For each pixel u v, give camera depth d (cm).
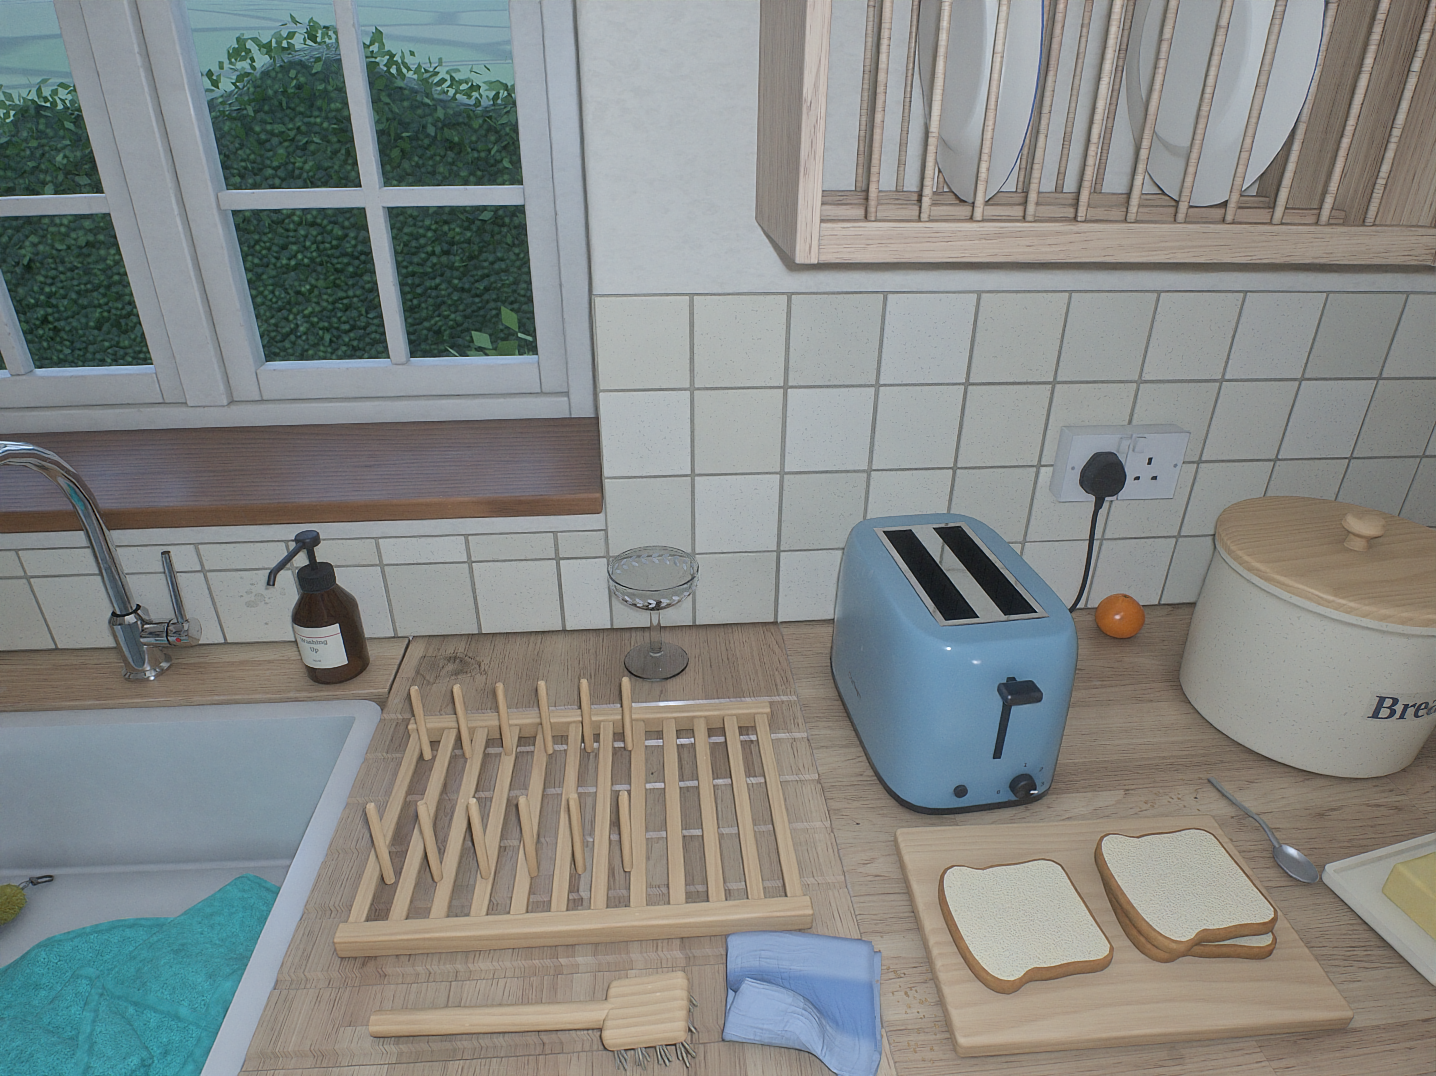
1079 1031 58.5
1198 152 63.4
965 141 69.0
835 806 80.3
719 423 95.2
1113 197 85.2
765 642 104.4
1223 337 95.3
